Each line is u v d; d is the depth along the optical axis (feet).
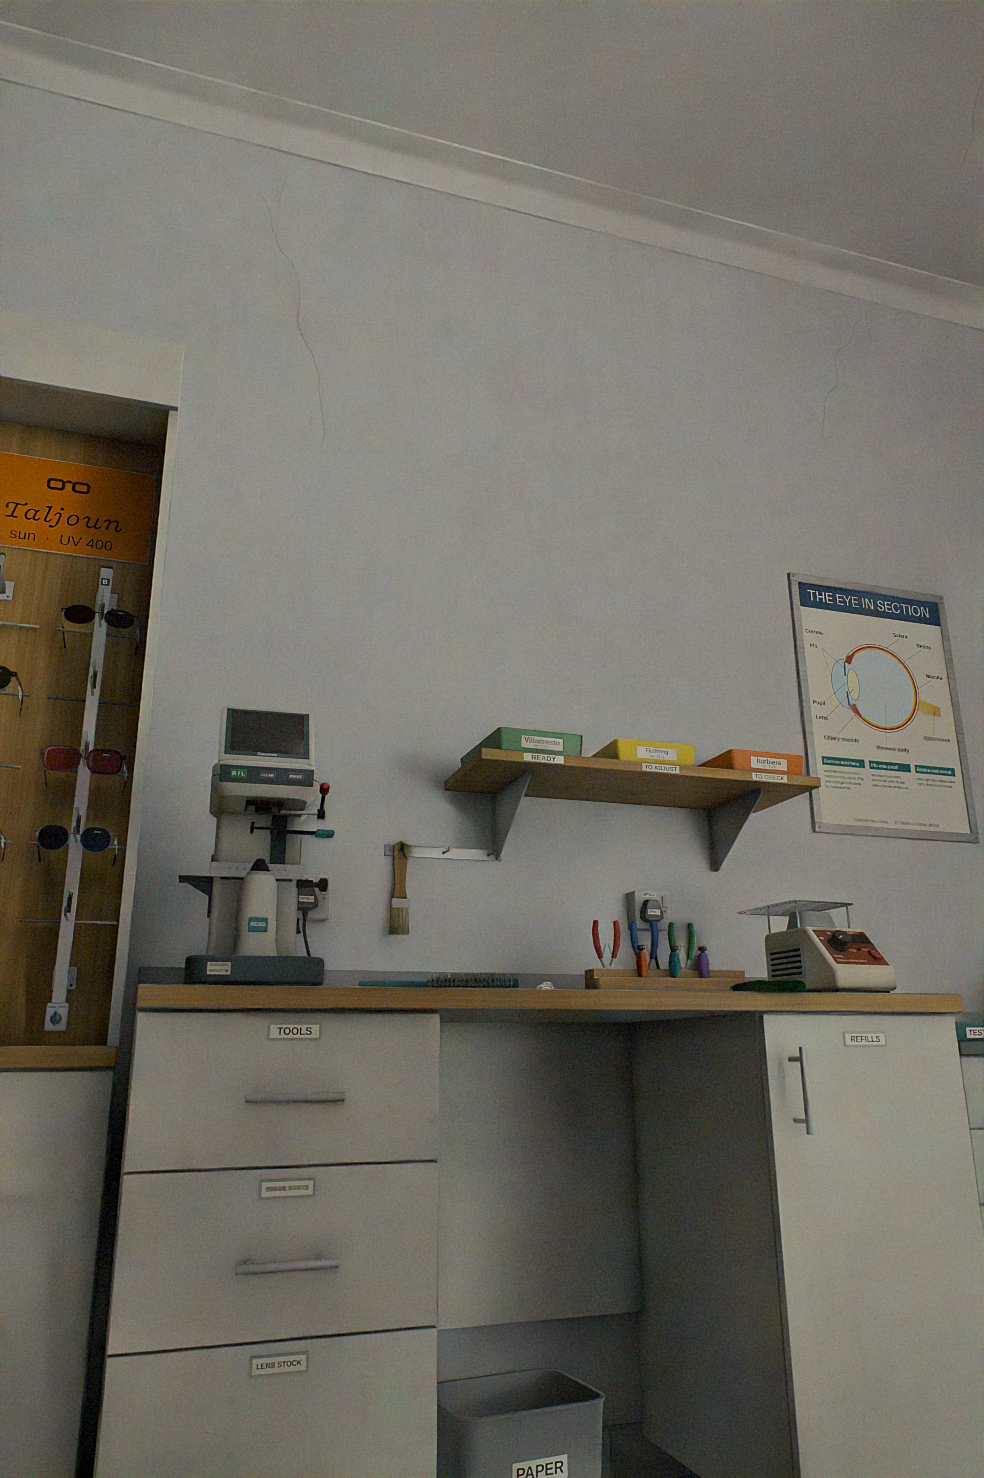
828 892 8.323
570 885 7.627
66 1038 6.174
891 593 9.389
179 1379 4.419
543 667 8.073
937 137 8.921
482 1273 6.515
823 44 8.092
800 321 10.069
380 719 7.521
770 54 8.168
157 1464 4.310
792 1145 5.620
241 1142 4.756
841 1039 5.899
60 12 7.786
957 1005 6.132
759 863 8.195
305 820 7.136
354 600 7.722
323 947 6.932
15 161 7.855
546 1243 6.691
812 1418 5.235
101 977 6.328
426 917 7.214
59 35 7.960
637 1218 6.924
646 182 9.349
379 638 7.699
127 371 6.596
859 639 9.145
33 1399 4.559
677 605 8.648
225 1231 4.633
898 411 10.150
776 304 10.030
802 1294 5.401
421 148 8.932
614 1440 6.592
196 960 5.144
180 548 7.403
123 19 7.843
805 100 8.564
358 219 8.725
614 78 8.355
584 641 8.259
